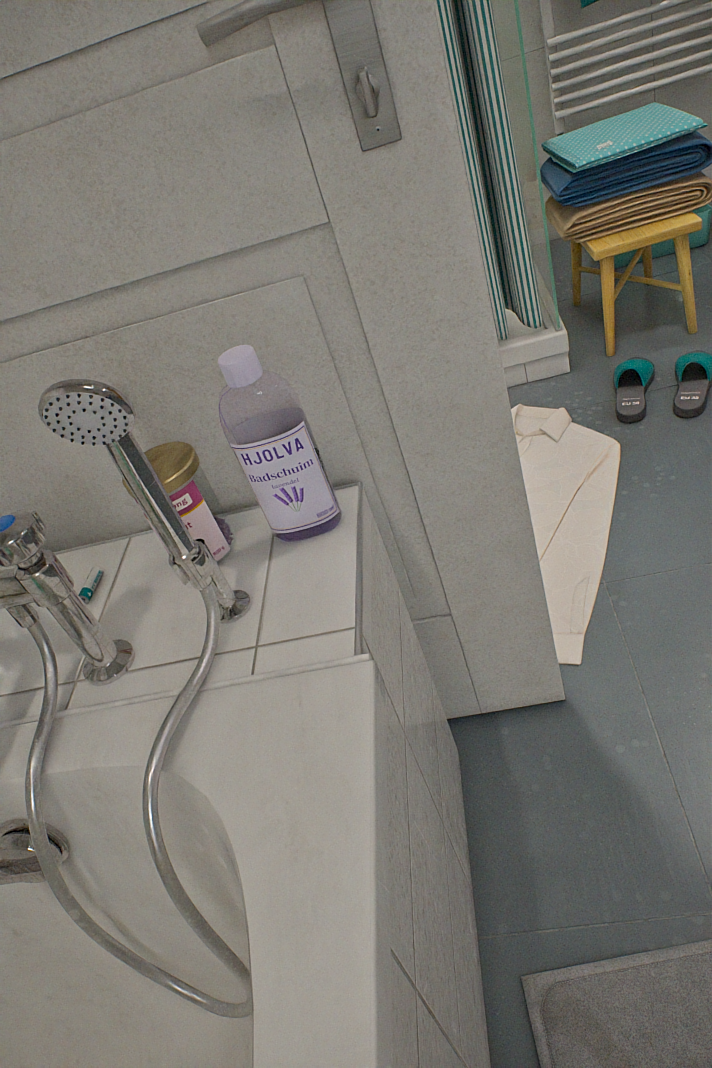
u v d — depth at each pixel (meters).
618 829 1.074
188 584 0.840
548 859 1.071
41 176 0.733
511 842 1.105
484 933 1.022
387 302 0.810
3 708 0.774
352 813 0.569
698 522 1.469
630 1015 0.898
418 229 0.760
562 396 1.928
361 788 0.583
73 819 0.718
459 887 0.962
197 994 0.796
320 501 0.806
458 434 0.916
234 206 0.748
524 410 1.921
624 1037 0.884
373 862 0.538
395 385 0.874
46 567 0.678
